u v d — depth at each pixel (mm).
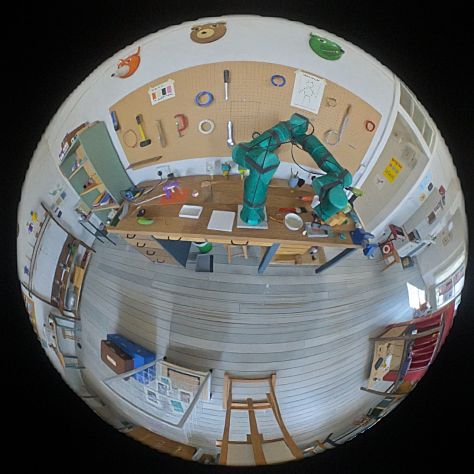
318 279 1478
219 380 836
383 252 1686
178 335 1093
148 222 739
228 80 364
